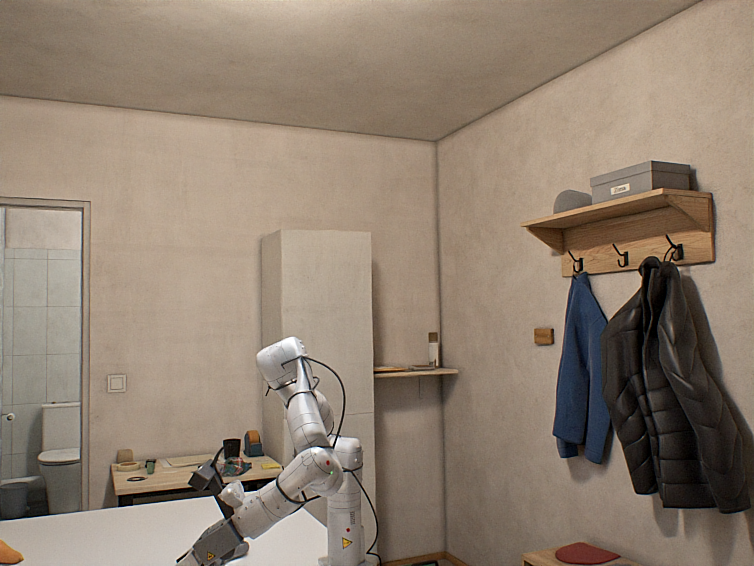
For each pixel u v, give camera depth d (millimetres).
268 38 2530
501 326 3392
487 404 3505
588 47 2666
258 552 1862
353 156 3811
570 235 2884
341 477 1238
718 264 2222
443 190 3956
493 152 3470
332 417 1614
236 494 1207
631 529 2569
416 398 3882
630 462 2355
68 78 2890
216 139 3488
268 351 1441
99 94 3099
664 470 2167
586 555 2585
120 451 3107
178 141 3406
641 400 2308
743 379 2133
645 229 2494
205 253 3428
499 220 3415
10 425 5274
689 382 2072
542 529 3073
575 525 2865
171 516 2229
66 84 2961
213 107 3321
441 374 3962
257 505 1199
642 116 2533
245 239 3519
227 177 3500
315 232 3241
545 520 3053
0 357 5127
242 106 3315
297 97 3199
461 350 3753
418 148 3993
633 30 2513
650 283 2260
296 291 3182
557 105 2996
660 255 2427
